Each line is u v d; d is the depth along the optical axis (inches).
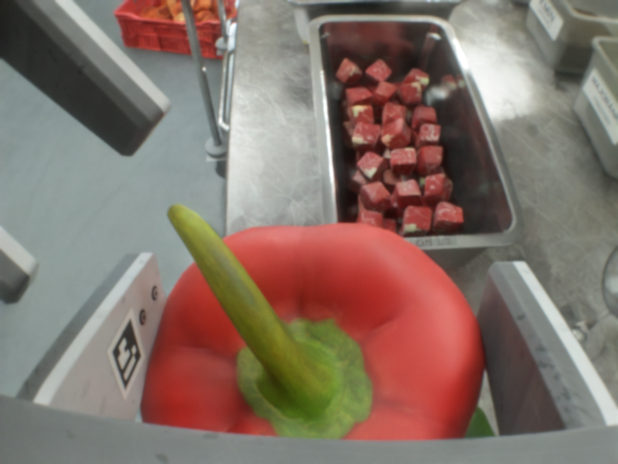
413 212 17.50
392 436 3.52
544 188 20.89
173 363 3.95
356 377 3.89
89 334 3.15
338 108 23.09
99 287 3.76
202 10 80.72
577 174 21.33
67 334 3.13
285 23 27.40
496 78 24.78
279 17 27.76
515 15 28.35
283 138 22.51
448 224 17.51
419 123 20.38
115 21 86.17
